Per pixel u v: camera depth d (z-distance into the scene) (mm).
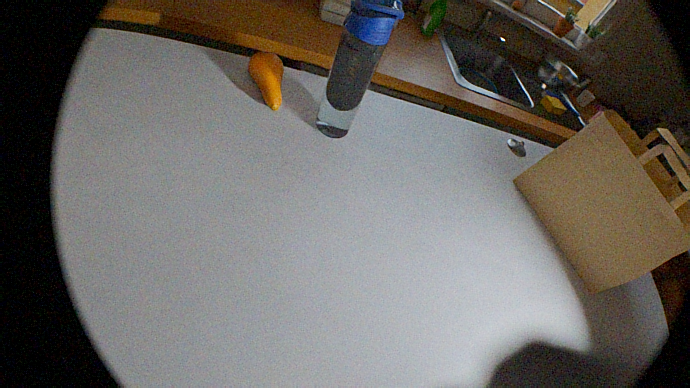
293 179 469
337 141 555
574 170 588
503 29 1275
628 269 519
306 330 351
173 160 405
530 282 540
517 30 1279
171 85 477
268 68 516
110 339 258
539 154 846
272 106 519
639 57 1379
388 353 372
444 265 487
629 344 551
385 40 405
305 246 413
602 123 543
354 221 468
